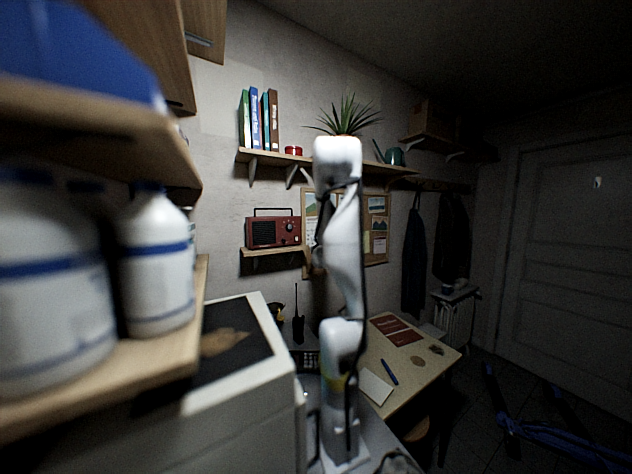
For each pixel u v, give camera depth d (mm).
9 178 170
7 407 169
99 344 212
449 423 1300
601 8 792
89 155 273
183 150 261
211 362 317
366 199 1176
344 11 804
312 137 956
